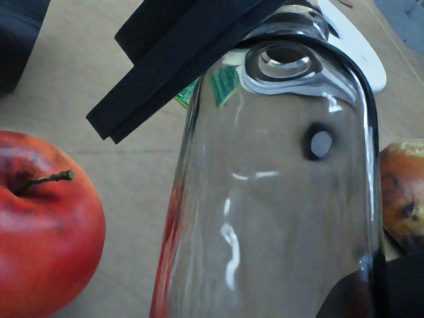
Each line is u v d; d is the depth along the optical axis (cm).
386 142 49.9
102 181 26.4
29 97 27.1
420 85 67.9
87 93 29.9
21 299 16.0
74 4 34.7
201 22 7.0
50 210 16.5
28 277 15.8
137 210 26.5
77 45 32.2
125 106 8.6
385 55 67.4
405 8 91.4
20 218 15.7
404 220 37.3
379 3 82.9
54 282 16.5
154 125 31.6
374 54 49.8
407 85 64.8
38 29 22.2
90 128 28.3
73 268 16.9
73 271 16.9
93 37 33.6
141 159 29.0
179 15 8.1
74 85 29.7
